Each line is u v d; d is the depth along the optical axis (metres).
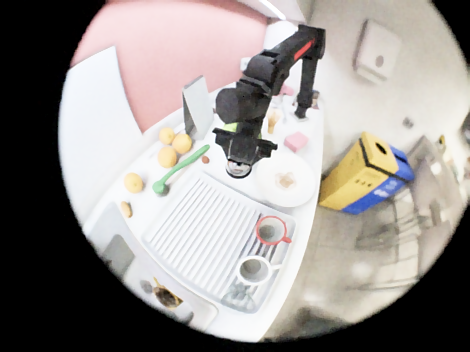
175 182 0.276
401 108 0.662
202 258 0.146
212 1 0.281
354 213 1.027
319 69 0.833
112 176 0.167
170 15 0.190
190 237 0.180
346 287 0.365
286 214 0.278
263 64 0.196
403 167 0.559
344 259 0.631
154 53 0.227
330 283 0.447
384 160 0.585
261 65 0.198
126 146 0.225
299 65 0.875
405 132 0.730
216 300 0.070
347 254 0.670
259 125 0.264
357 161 0.787
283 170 0.382
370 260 0.543
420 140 0.655
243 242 0.199
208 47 0.429
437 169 0.582
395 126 0.766
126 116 0.207
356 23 0.500
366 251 0.647
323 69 0.821
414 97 0.543
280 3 0.383
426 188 0.341
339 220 0.983
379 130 0.868
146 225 0.152
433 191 0.265
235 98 0.172
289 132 0.548
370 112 0.833
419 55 0.339
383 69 0.527
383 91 0.687
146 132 0.308
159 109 0.341
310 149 0.486
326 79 0.856
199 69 0.451
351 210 1.008
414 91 0.520
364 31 0.502
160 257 0.107
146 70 0.230
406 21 0.250
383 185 0.673
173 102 0.395
